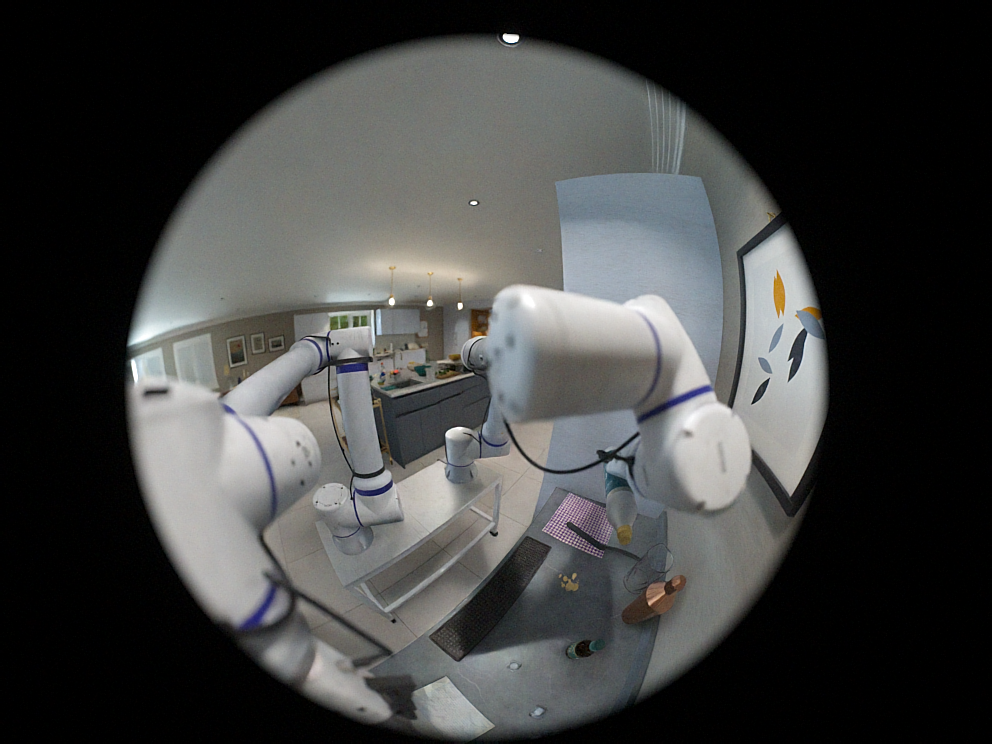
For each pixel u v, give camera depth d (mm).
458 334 7131
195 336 1459
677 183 223
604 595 299
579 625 236
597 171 542
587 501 683
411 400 2108
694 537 231
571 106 202
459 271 2949
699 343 377
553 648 191
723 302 281
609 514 260
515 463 2328
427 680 120
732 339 255
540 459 2379
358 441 582
